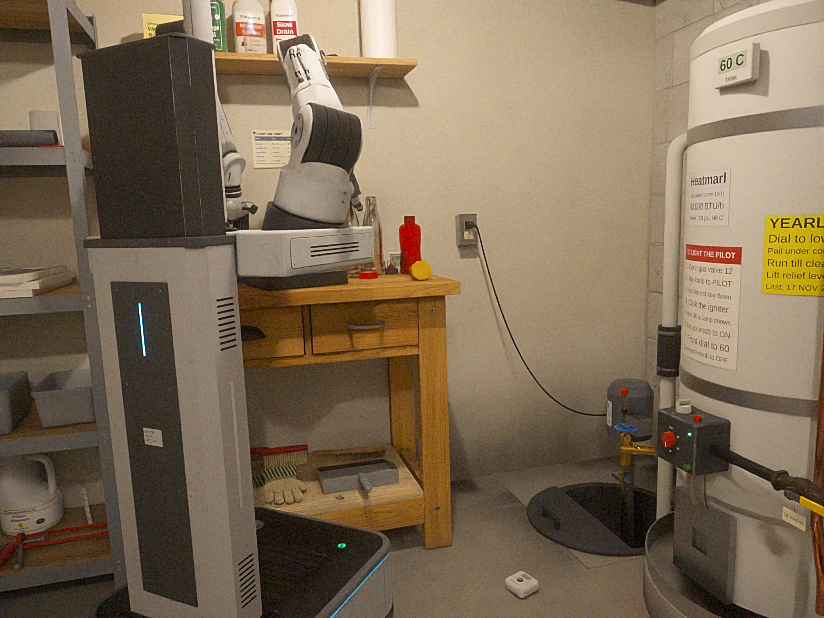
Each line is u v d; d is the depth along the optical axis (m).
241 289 1.776
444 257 2.305
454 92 2.230
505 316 2.406
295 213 1.178
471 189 2.297
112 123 1.072
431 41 2.182
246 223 1.930
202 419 1.069
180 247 1.026
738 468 1.351
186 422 1.082
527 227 2.380
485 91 2.260
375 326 1.745
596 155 2.417
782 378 1.263
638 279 2.547
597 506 2.355
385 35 1.981
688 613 1.424
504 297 2.394
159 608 1.191
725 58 1.263
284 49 1.434
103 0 1.893
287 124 2.089
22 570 1.685
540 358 2.473
